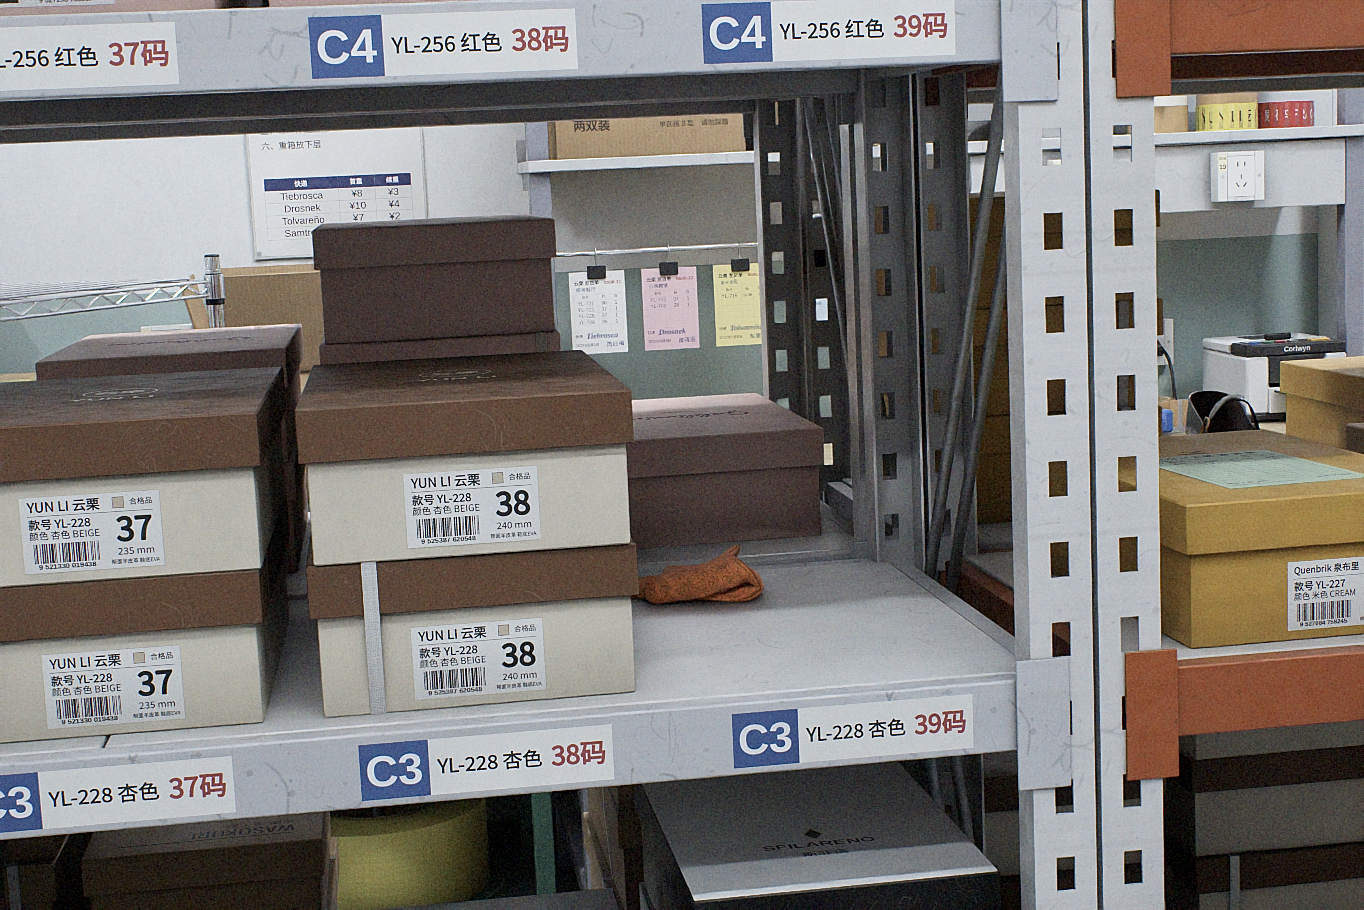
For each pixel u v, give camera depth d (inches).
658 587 58.92
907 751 48.68
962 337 56.80
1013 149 47.54
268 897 67.84
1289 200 141.67
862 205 62.76
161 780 46.11
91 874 66.66
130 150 139.17
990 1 46.63
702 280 146.16
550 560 48.27
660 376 146.61
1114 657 49.09
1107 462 48.42
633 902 69.65
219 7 46.68
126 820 46.11
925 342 63.20
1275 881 73.11
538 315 66.63
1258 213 151.78
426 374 53.85
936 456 70.83
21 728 47.15
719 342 137.70
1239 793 72.74
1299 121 144.15
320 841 67.69
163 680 47.45
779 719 48.10
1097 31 47.02
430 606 47.96
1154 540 48.85
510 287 66.37
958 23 46.59
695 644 53.96
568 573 48.38
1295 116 144.04
